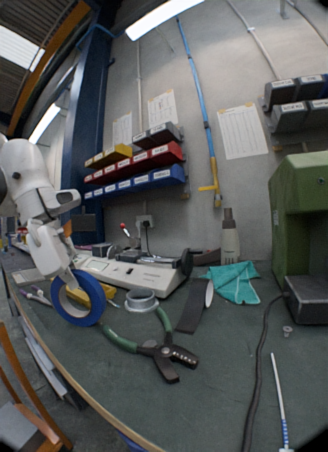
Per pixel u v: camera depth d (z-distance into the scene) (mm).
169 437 68
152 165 799
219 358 165
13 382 519
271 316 229
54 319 267
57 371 295
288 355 131
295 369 106
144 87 955
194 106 759
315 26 287
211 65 675
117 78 1131
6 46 1497
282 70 469
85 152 1130
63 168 1001
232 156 669
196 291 305
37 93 3163
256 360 143
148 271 448
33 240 166
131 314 310
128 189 818
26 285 434
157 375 149
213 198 732
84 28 1765
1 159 201
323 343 122
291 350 137
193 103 761
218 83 668
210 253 610
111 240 1139
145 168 839
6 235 1323
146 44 943
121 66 1109
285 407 68
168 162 769
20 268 634
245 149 632
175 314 301
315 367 95
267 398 86
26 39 1562
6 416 223
